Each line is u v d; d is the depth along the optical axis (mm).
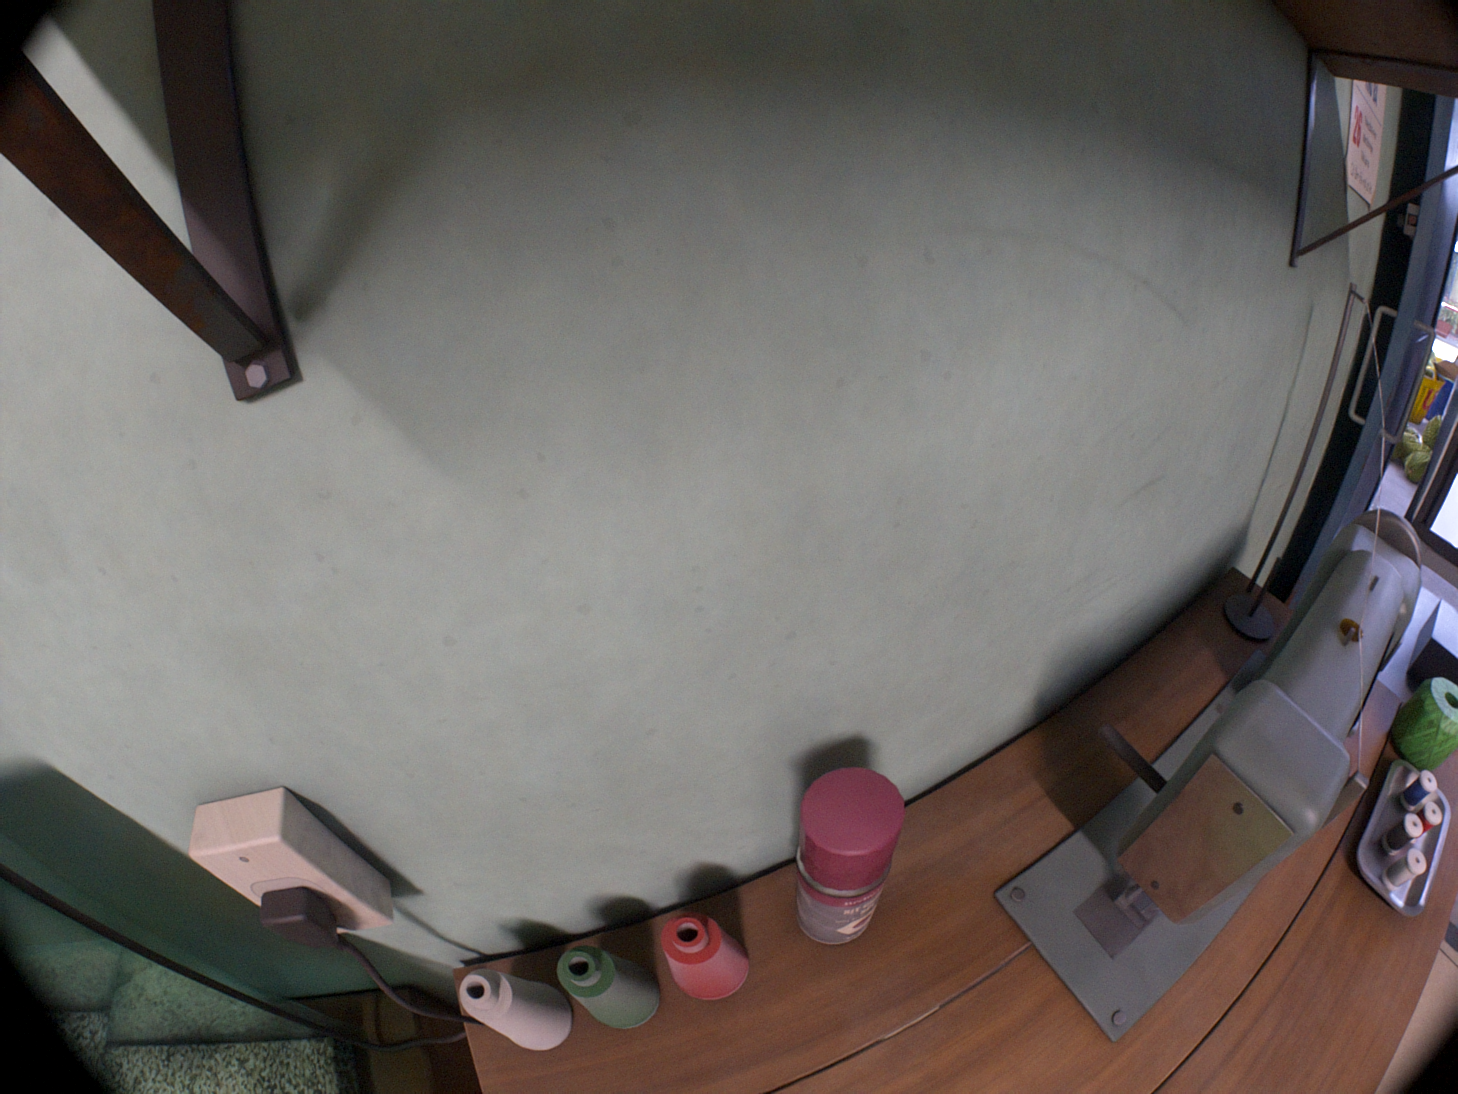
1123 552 447
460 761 248
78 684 129
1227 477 519
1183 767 252
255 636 171
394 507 180
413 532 187
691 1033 314
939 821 461
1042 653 462
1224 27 211
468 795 262
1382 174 474
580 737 273
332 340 144
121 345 103
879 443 260
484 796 267
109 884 168
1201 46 213
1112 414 336
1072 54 191
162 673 153
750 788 363
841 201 194
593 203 161
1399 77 207
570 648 243
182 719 165
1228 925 300
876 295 221
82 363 96
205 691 167
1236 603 616
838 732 371
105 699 140
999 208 222
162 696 156
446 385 169
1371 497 1126
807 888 317
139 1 55
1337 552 352
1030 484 328
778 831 418
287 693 189
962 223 219
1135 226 264
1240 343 395
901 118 184
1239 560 739
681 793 334
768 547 262
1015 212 227
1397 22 138
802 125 173
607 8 127
